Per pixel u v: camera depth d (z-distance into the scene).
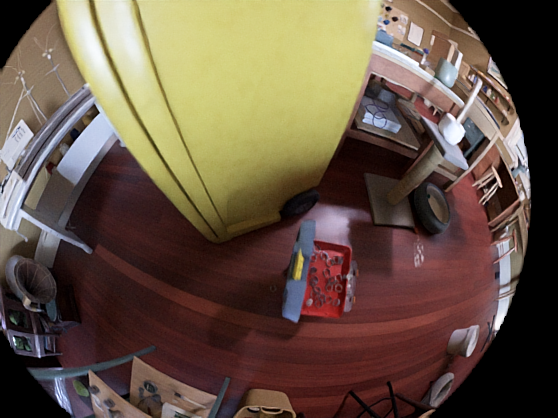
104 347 0.481
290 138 0.411
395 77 0.454
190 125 0.268
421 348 0.339
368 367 0.406
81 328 0.509
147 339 0.565
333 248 0.590
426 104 1.834
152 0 0.072
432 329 0.378
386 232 0.774
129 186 1.069
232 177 0.469
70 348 0.370
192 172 0.350
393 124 0.765
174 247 0.828
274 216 0.798
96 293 0.668
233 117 0.287
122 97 0.161
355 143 1.140
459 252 0.564
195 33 0.139
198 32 0.139
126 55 0.116
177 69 0.176
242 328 0.616
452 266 0.539
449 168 0.705
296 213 0.818
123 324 0.592
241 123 0.305
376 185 0.902
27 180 0.315
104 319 0.587
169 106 0.220
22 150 0.305
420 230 0.738
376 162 1.036
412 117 1.052
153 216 0.929
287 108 0.325
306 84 0.281
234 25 0.144
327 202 0.903
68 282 0.674
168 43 0.137
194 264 0.780
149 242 0.846
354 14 0.135
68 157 0.739
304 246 0.404
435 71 0.320
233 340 0.586
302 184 0.659
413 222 0.746
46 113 0.506
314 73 0.260
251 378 0.475
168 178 0.336
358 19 0.143
